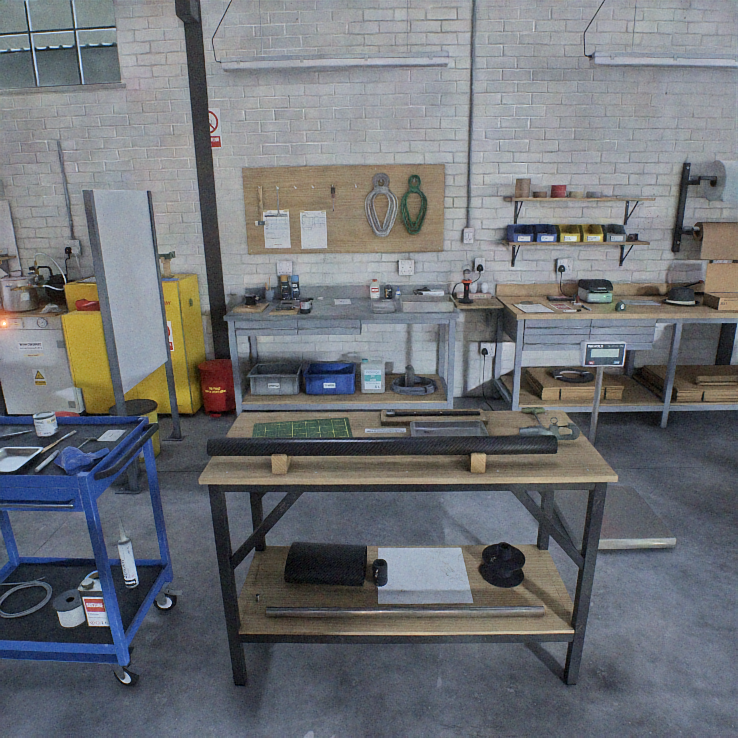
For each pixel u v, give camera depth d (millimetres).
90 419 2104
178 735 1754
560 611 1933
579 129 4110
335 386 4232
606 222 4314
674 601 2312
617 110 4063
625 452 3692
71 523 2956
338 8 3891
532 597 2007
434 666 2022
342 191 4263
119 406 3108
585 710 1821
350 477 1662
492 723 1787
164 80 4052
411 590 2057
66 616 1933
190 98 4082
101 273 2879
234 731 1770
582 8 3860
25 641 1849
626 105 4051
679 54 3405
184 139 4179
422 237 4359
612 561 2588
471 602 1988
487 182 4241
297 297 4410
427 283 4487
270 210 4314
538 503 3102
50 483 1652
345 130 4144
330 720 1810
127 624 1972
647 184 4220
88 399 4337
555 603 1973
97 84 4057
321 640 1871
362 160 4208
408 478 1653
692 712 1793
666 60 3421
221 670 2013
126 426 2076
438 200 4271
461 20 3901
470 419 2034
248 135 4165
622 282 4456
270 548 2321
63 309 4141
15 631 1929
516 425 2017
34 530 2889
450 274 4462
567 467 1698
